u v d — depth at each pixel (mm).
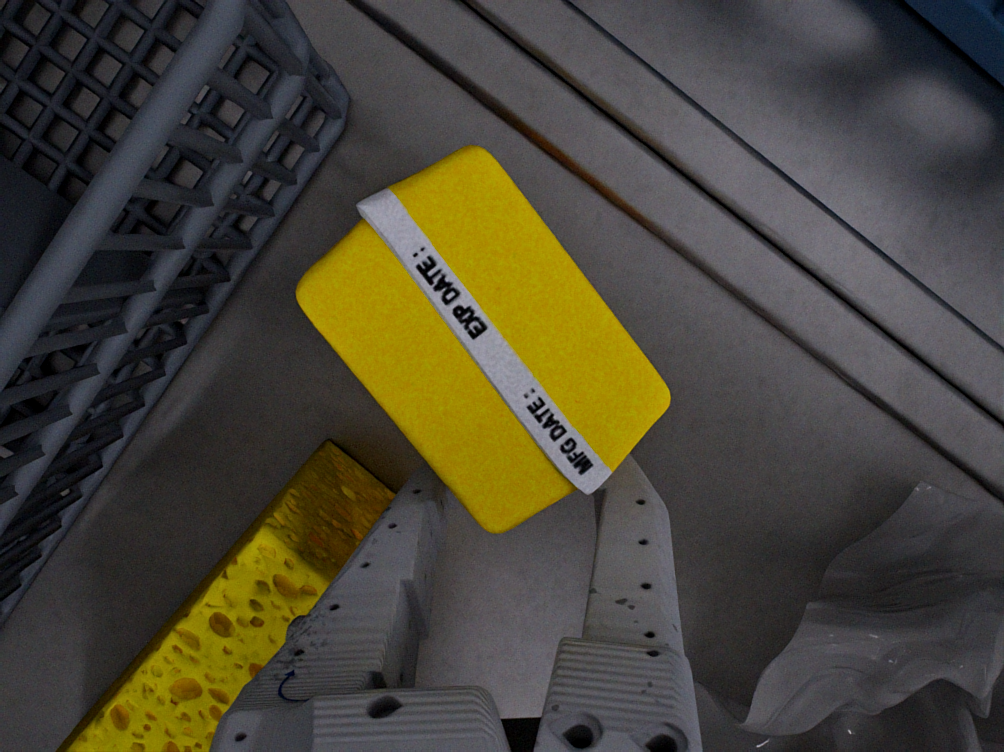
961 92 234
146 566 244
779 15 229
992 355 241
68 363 233
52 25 216
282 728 108
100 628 246
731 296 240
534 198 233
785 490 250
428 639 252
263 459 240
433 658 253
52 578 243
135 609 245
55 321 144
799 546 253
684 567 252
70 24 216
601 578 132
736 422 246
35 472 176
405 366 134
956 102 235
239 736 110
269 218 224
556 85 223
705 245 231
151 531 242
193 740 167
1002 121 236
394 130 228
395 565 140
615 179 227
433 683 254
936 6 220
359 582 138
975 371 241
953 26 223
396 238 129
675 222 230
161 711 166
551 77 223
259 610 164
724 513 250
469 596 250
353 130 228
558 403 135
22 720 249
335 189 230
